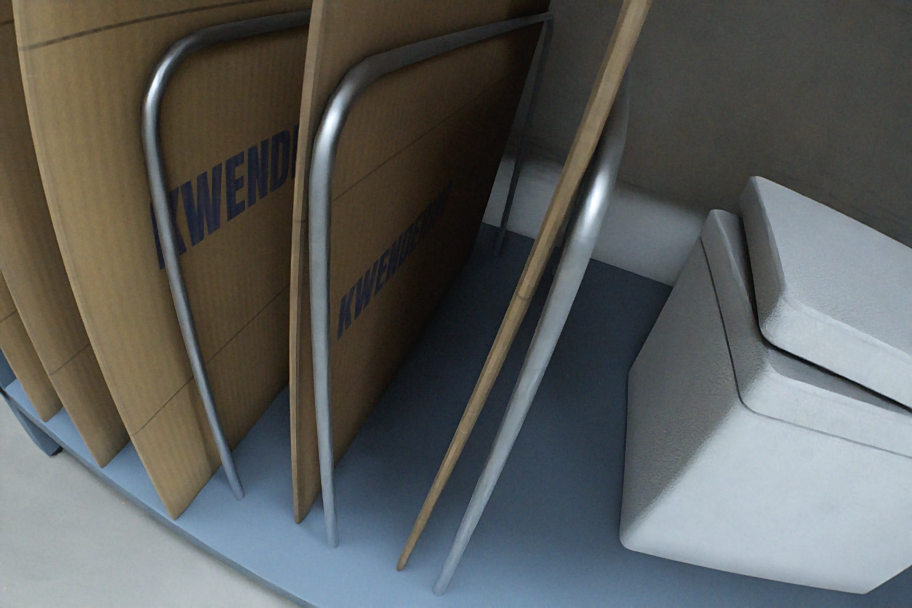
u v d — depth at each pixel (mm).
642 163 776
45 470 527
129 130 208
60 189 181
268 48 284
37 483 509
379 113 239
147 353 286
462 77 349
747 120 672
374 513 442
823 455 303
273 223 386
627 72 279
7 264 250
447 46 261
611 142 166
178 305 275
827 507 331
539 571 416
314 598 365
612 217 847
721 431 326
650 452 454
